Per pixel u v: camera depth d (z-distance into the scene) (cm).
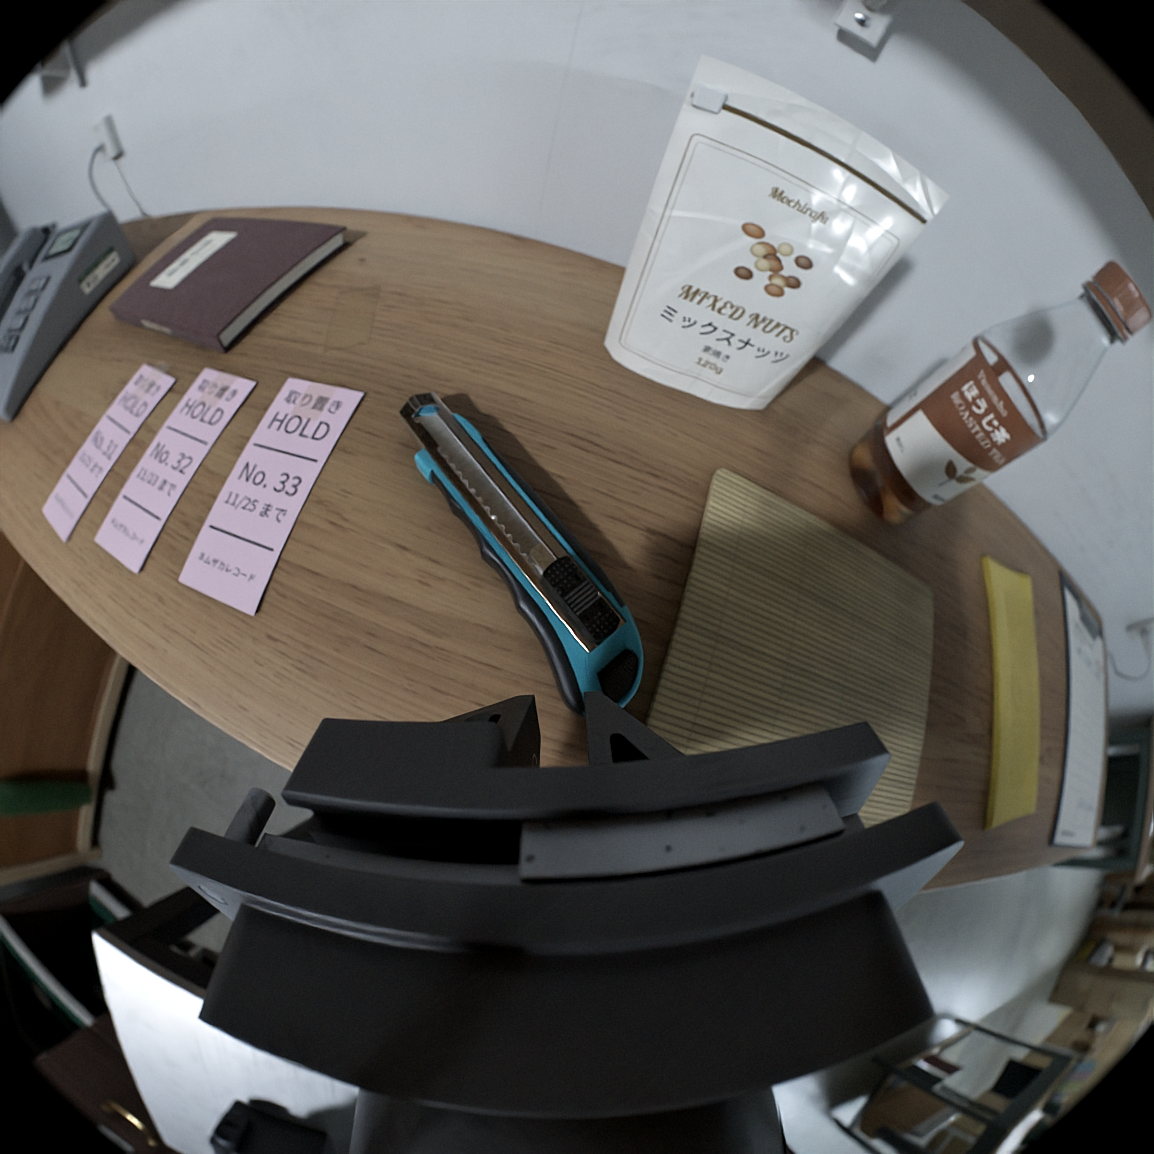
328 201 24.9
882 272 13.5
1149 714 45.3
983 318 17.8
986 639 22.7
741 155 10.8
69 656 52.0
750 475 21.9
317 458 17.5
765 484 21.9
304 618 15.4
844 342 26.0
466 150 20.3
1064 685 24.5
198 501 15.7
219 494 16.0
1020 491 28.0
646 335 20.2
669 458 21.1
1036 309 14.3
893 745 18.1
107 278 17.3
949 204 12.8
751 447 22.6
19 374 12.1
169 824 66.8
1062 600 28.5
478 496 17.0
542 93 15.7
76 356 16.0
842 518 22.5
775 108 8.6
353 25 9.8
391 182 23.2
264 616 15.0
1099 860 43.0
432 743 5.7
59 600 48.0
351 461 17.9
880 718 18.4
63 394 15.0
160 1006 11.2
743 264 14.9
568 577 15.8
